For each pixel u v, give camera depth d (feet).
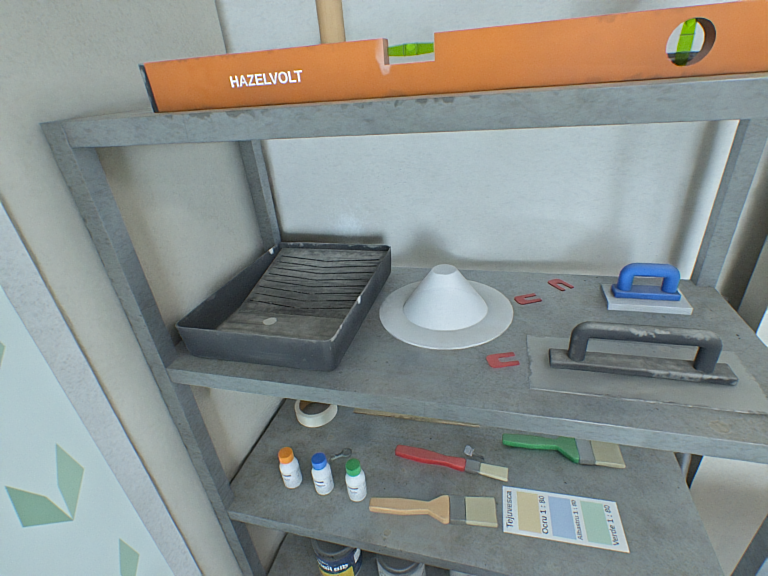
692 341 1.610
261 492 2.678
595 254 2.745
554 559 2.190
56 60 1.584
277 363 1.955
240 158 2.720
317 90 1.345
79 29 1.661
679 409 1.564
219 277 2.584
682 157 2.355
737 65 1.067
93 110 1.737
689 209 2.474
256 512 2.556
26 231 1.518
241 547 2.767
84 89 1.695
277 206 3.184
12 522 1.514
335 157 2.876
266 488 2.701
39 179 1.550
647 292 2.182
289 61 1.322
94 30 1.721
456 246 2.969
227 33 2.657
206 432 2.353
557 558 2.194
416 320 2.187
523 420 1.616
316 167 2.947
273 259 2.857
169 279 2.191
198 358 2.089
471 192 2.754
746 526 2.996
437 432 3.008
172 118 1.369
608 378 1.732
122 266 1.766
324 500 2.594
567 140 2.461
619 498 2.462
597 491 2.512
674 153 2.355
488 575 2.197
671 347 1.880
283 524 2.487
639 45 1.095
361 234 3.117
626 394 1.644
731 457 1.457
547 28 1.123
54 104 1.586
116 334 1.903
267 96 1.393
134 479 2.031
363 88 1.309
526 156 2.561
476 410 1.653
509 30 1.146
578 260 2.794
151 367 2.051
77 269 1.709
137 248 1.987
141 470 2.069
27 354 1.531
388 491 2.616
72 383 1.703
